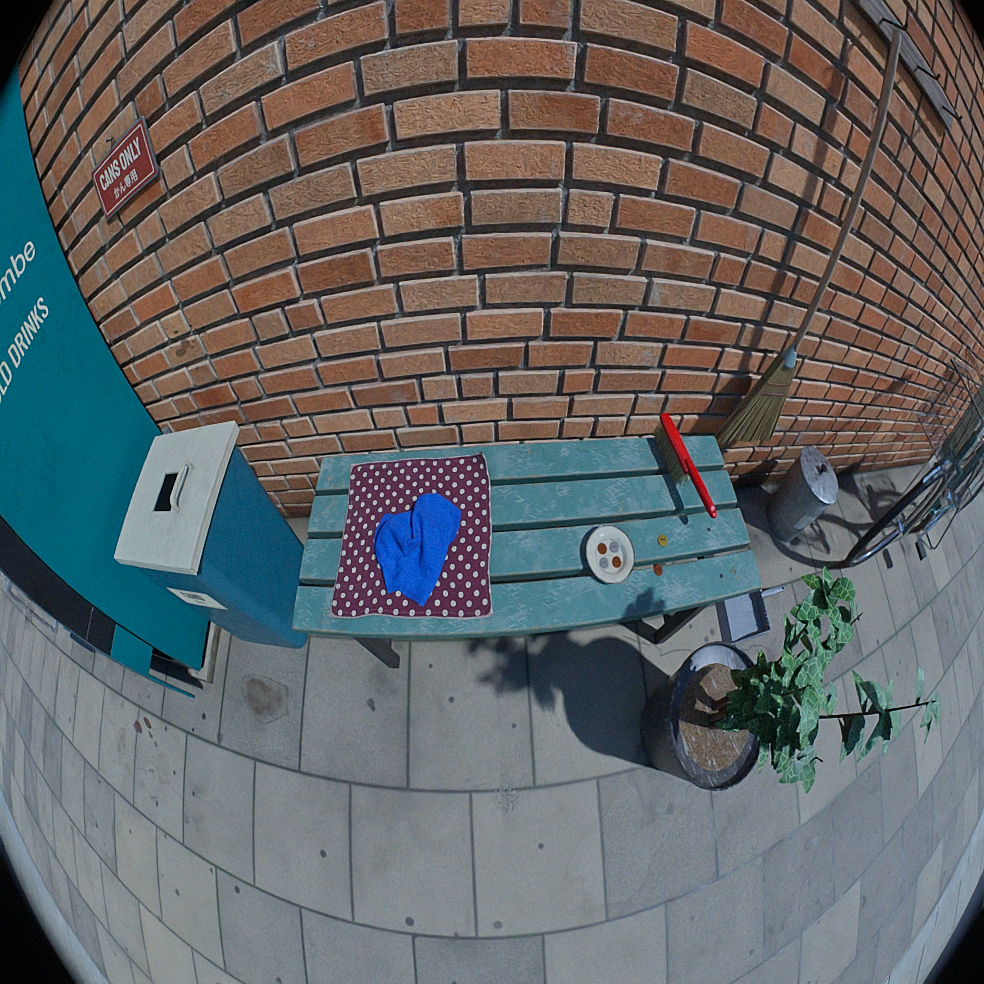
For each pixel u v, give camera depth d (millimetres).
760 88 402
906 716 754
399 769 924
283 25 313
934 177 308
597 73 440
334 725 973
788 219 580
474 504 857
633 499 862
